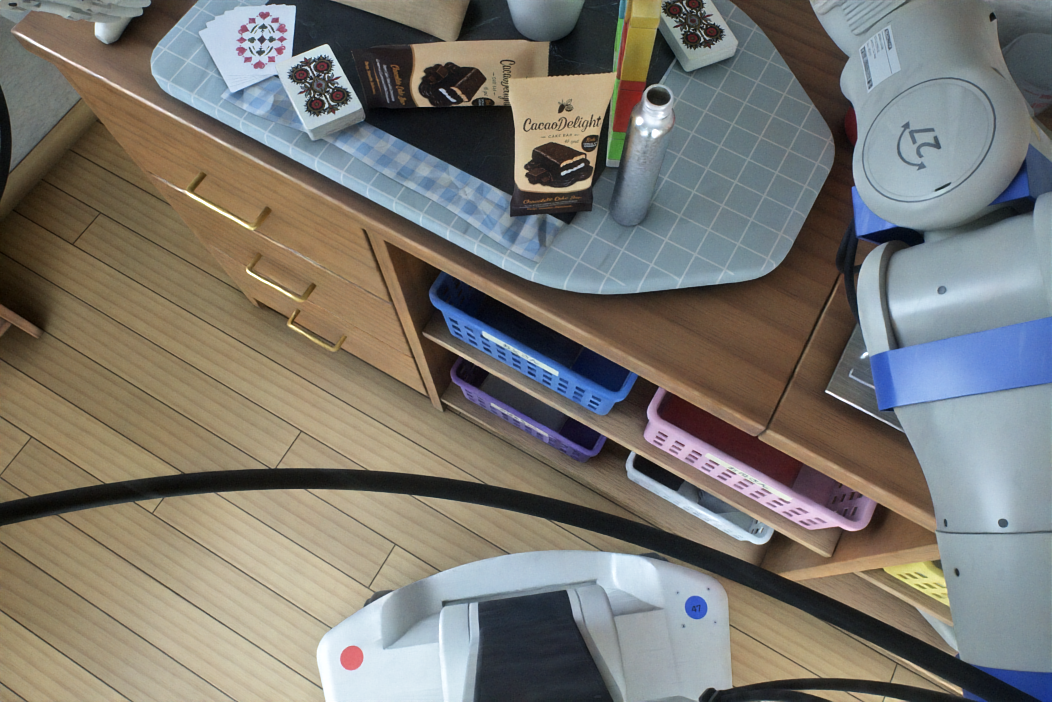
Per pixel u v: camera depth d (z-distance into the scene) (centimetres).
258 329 147.9
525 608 84.2
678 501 119.9
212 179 90.2
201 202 88.3
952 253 34.3
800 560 106.6
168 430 140.8
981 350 32.2
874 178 35.9
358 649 92.9
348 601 130.8
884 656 128.8
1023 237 32.1
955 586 33.6
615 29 75.0
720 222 67.9
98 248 153.5
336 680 91.7
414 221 69.2
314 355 146.2
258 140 72.1
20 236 154.3
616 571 101.1
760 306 68.7
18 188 155.1
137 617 129.5
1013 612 30.9
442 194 68.5
